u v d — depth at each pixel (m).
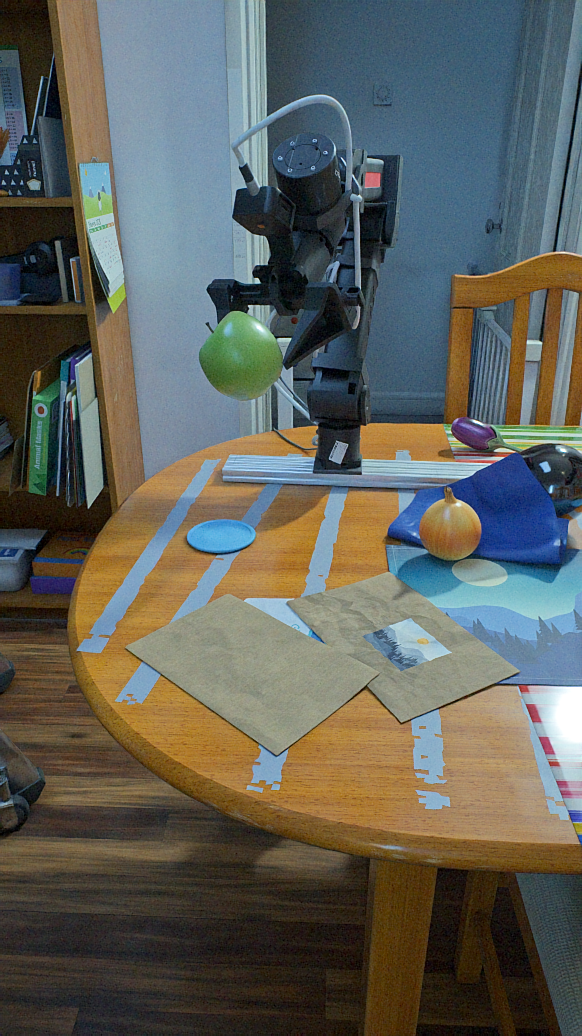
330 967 1.140
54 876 1.287
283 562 0.818
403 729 0.573
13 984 1.116
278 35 3.019
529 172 2.122
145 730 0.573
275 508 0.948
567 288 1.300
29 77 1.643
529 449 0.863
